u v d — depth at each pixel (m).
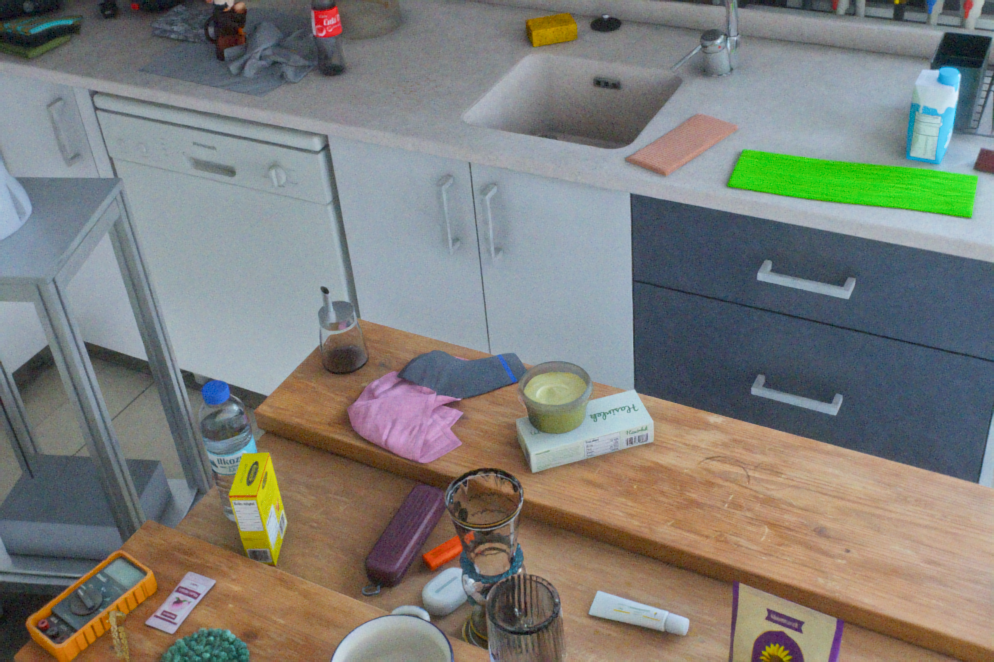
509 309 2.370
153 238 2.794
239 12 2.531
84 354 2.090
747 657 1.255
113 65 2.605
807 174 1.982
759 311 2.080
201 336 2.919
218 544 1.572
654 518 1.492
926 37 2.264
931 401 2.012
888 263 1.908
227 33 2.531
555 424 1.566
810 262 1.976
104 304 3.054
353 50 2.555
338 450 1.678
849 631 1.374
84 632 1.398
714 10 2.440
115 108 2.596
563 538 1.526
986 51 2.073
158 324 2.367
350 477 1.650
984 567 1.386
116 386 3.180
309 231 2.520
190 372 3.180
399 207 2.360
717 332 2.150
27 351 3.143
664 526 1.480
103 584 1.458
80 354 2.084
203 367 2.989
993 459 2.017
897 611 1.347
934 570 1.389
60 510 2.451
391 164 2.307
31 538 2.465
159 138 2.581
